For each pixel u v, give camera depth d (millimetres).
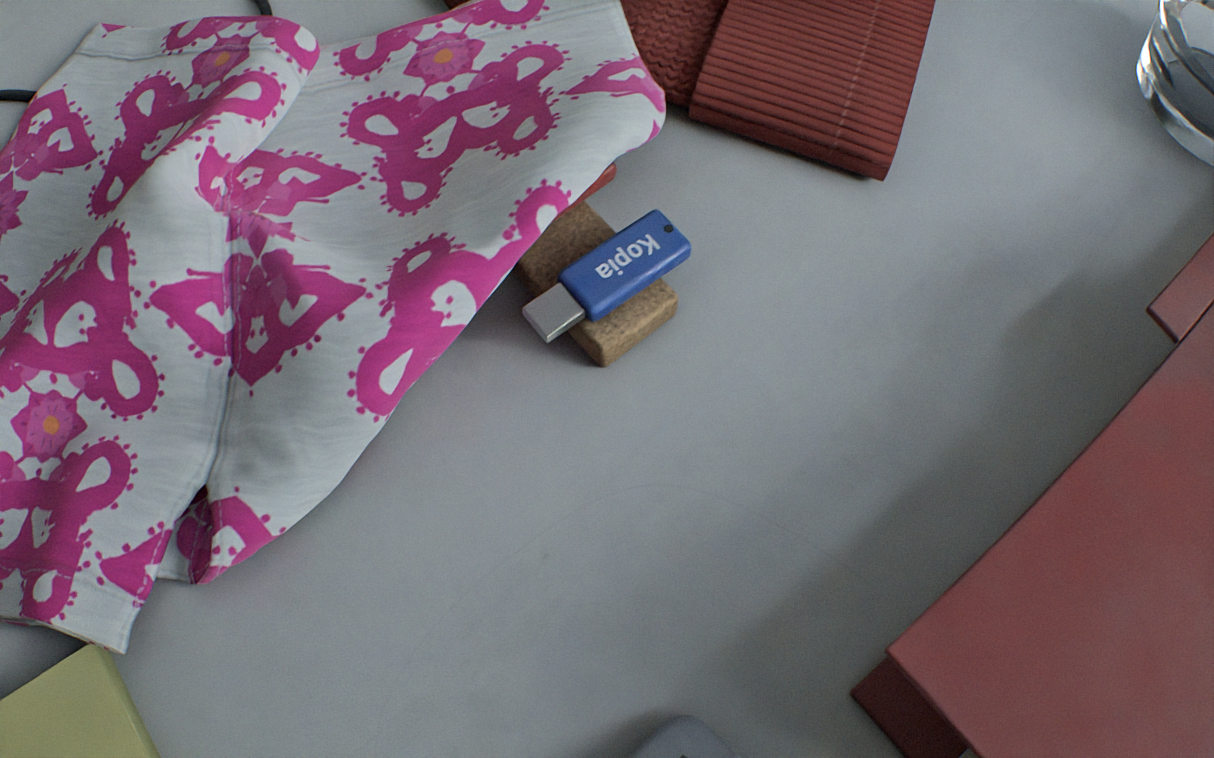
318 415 281
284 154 334
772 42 342
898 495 300
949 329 323
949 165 349
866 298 326
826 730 273
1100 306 329
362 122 342
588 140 302
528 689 275
